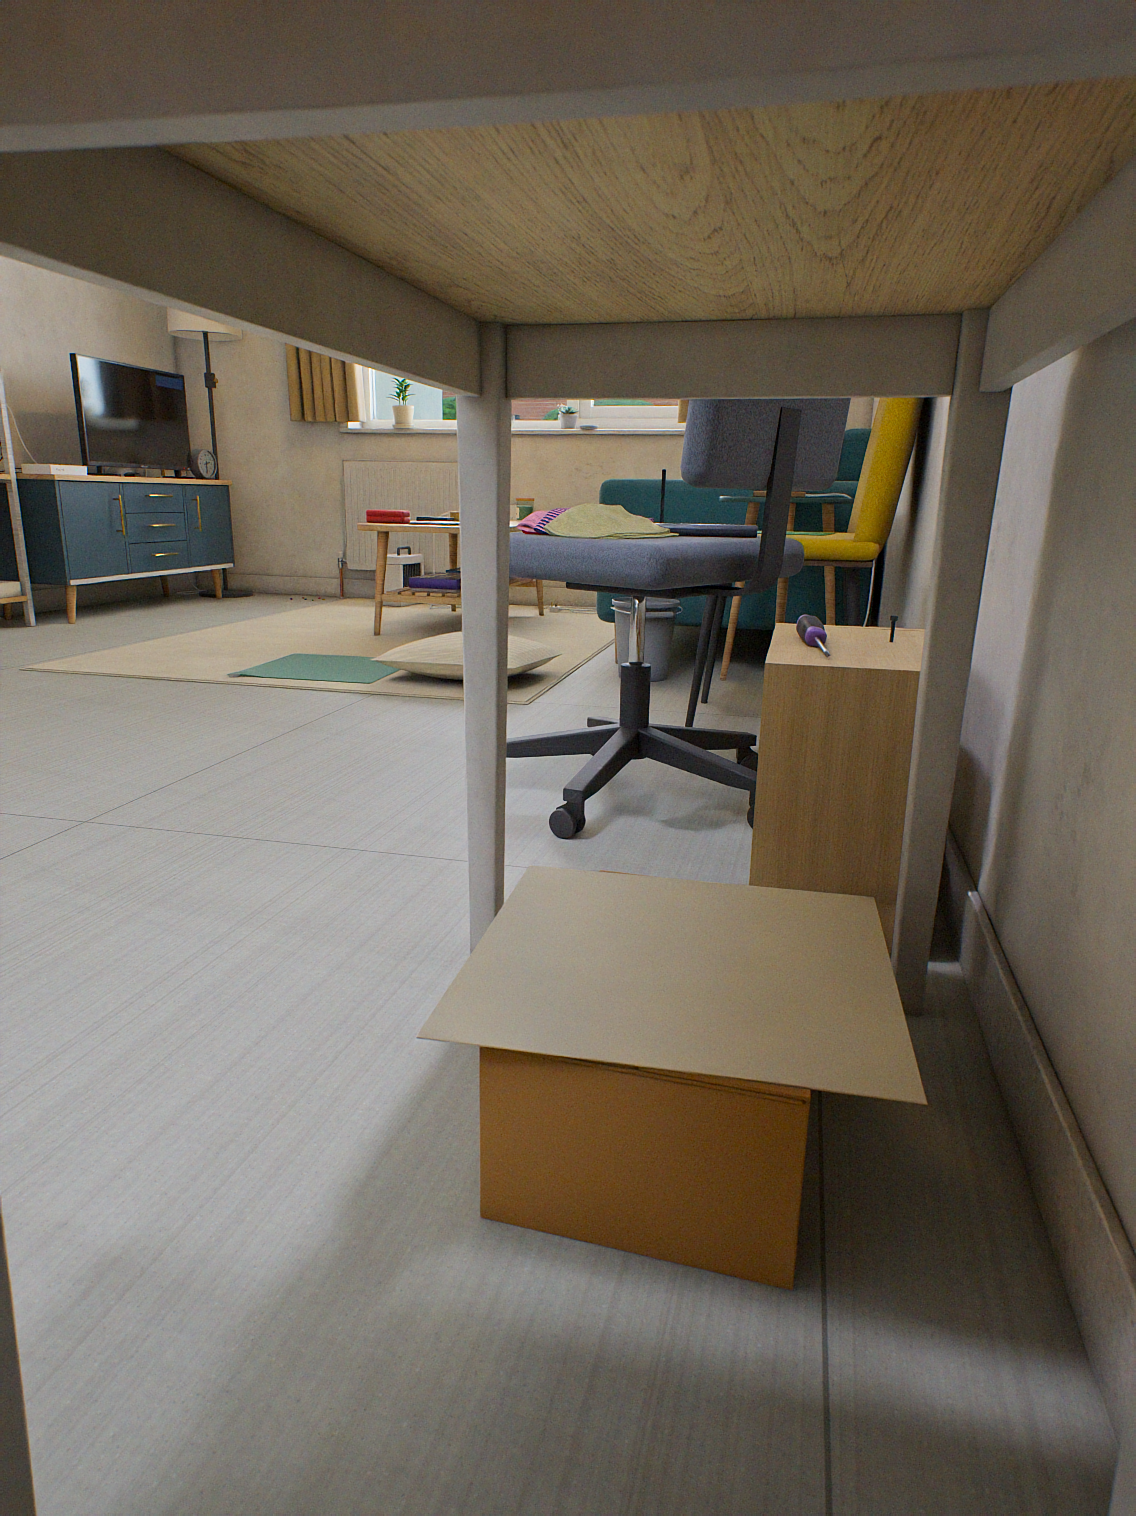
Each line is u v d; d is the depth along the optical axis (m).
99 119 0.276
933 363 0.934
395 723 2.418
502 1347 0.660
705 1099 0.692
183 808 1.748
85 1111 0.901
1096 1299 0.654
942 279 0.779
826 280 0.786
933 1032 1.058
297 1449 0.590
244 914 1.318
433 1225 0.767
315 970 1.168
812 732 1.178
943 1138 0.884
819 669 1.157
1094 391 0.876
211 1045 1.008
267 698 2.679
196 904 1.347
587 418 4.911
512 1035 0.734
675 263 0.736
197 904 1.347
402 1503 0.561
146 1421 0.607
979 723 1.272
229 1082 0.946
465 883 1.435
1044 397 1.067
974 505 0.941
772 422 1.490
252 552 5.330
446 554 4.984
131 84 0.272
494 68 0.250
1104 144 0.486
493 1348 0.660
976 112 0.447
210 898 1.367
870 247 0.683
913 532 2.267
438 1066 0.977
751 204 0.587
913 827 1.035
